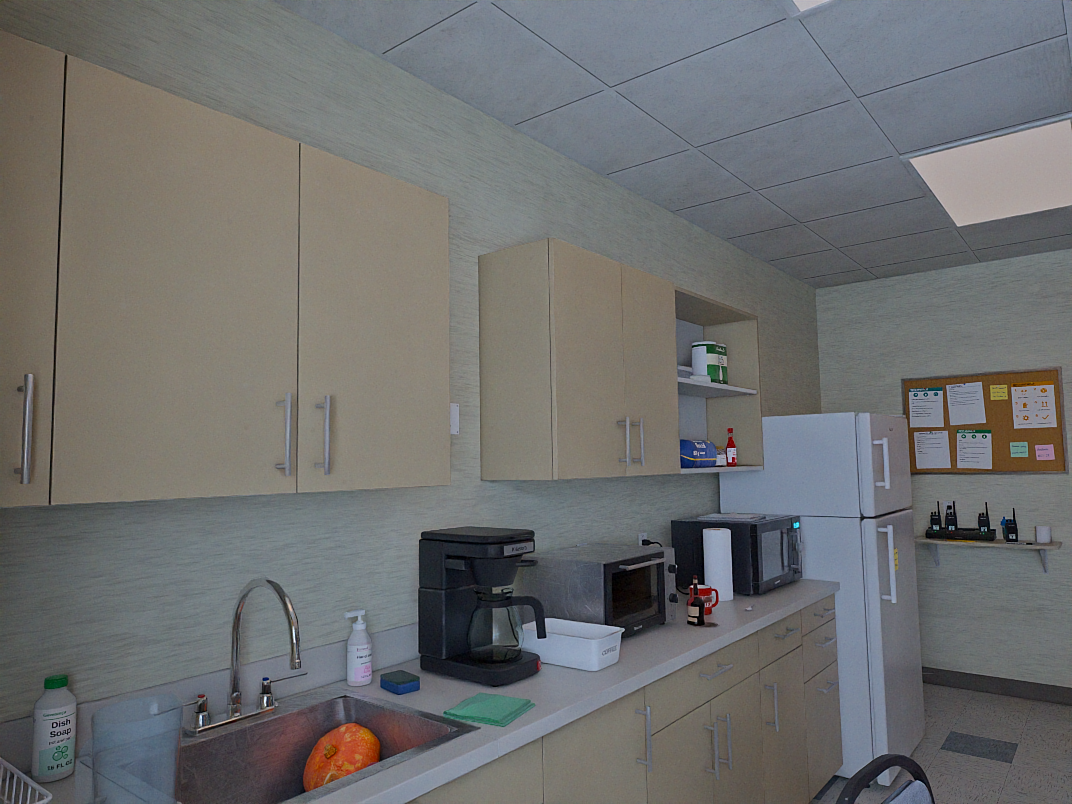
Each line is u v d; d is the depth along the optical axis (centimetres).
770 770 264.1
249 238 147.8
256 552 179.1
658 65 228.2
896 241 420.3
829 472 340.5
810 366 513.6
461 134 246.6
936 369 481.7
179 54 172.0
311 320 158.0
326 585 194.0
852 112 261.7
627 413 257.2
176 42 171.6
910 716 354.3
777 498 355.1
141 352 130.0
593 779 179.6
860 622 328.7
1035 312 449.4
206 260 140.5
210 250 141.2
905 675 351.9
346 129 208.9
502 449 237.4
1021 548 447.6
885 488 328.6
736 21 206.0
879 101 254.0
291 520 187.1
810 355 515.2
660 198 344.4
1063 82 243.2
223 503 173.3
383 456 171.1
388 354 174.2
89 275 124.2
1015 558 449.2
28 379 112.5
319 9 197.2
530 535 194.8
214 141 143.3
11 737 136.3
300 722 170.2
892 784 329.6
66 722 135.7
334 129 205.6
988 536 442.8
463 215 244.8
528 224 272.2
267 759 162.9
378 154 217.6
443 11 199.1
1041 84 244.3
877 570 325.9
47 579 144.2
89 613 149.6
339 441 161.7
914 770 139.3
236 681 163.0
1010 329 457.1
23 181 117.4
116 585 153.9
